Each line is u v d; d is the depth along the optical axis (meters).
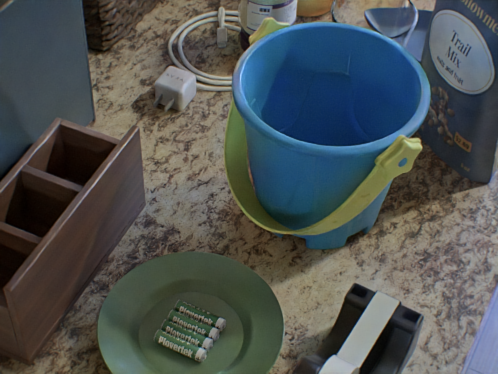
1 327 0.748
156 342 0.786
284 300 0.823
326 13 1.088
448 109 0.900
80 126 0.852
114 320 0.788
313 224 0.785
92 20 1.004
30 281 0.725
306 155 0.744
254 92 0.841
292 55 0.853
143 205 0.885
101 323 0.783
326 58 0.862
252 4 0.974
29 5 0.789
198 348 0.772
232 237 0.868
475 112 0.873
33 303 0.742
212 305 0.812
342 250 0.861
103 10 0.997
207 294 0.820
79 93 0.916
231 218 0.883
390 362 0.755
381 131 0.877
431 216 0.890
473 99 0.865
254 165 0.822
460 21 0.859
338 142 0.917
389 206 0.897
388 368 0.751
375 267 0.849
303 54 0.857
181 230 0.872
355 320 0.769
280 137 0.748
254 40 0.832
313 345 0.794
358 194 0.764
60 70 0.870
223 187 0.908
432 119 0.929
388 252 0.861
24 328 0.742
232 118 0.855
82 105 0.930
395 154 0.740
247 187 0.862
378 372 0.747
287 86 0.873
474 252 0.863
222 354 0.780
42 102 0.861
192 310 0.796
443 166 0.933
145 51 1.038
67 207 0.756
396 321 0.752
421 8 1.098
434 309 0.820
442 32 0.880
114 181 0.807
